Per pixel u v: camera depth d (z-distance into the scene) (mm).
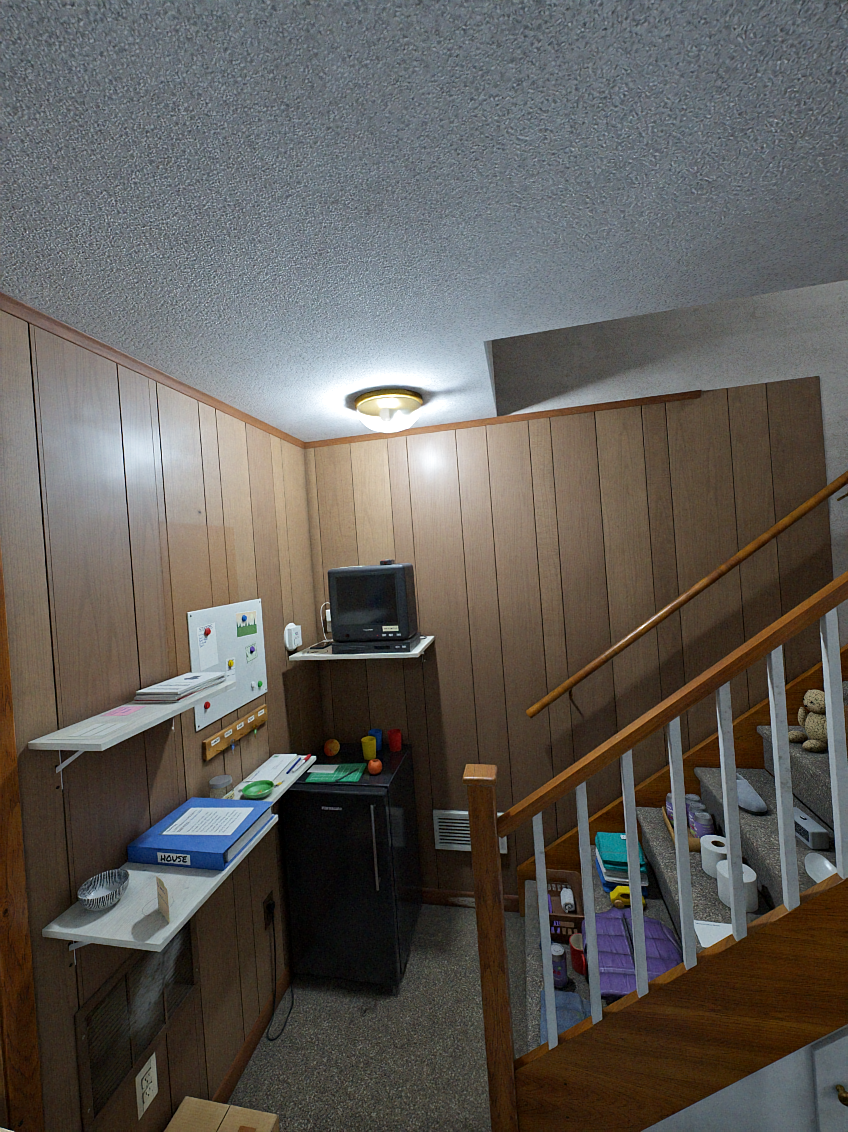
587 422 2248
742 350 2104
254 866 1865
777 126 767
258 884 1883
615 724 2245
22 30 559
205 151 737
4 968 980
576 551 2269
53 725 1123
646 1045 1351
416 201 873
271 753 2042
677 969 1348
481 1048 1722
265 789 1731
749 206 951
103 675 1264
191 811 1450
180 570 1576
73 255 952
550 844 2315
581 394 2254
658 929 1668
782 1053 1277
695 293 1276
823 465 2043
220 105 666
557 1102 1408
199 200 834
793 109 738
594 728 2266
